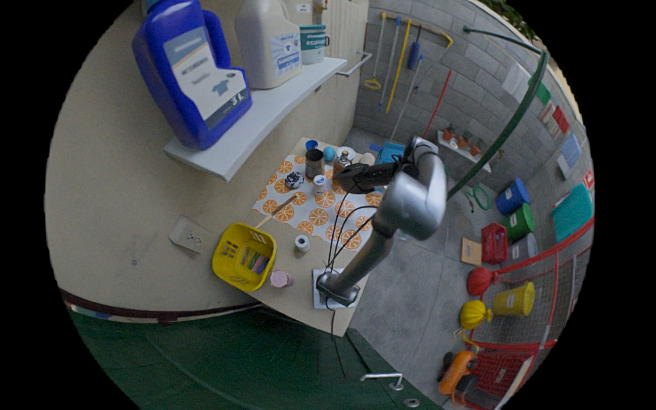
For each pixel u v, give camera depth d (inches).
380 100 67.07
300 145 33.86
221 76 6.82
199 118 7.05
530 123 27.00
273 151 27.40
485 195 68.41
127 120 5.33
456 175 70.72
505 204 57.72
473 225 60.67
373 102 71.50
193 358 8.41
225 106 8.32
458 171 68.12
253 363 12.88
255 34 7.59
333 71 15.17
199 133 7.66
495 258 45.06
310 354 21.23
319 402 7.82
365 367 17.75
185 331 12.63
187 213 14.70
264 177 27.95
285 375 12.19
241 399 5.73
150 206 9.91
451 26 22.74
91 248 3.60
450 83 44.28
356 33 35.70
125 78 3.30
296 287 21.45
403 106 60.47
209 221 18.57
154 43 2.15
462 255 53.28
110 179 5.37
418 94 57.05
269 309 46.45
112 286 5.29
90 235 3.63
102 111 2.77
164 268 12.39
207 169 8.23
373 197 28.03
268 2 5.60
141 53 2.35
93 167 3.52
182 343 9.78
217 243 21.26
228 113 8.83
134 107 5.42
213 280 22.07
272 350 19.09
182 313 15.22
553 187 23.63
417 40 35.41
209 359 9.79
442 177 6.90
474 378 14.15
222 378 7.66
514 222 46.34
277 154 29.05
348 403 7.78
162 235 11.82
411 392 8.25
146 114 6.75
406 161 14.40
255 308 41.60
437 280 50.80
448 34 26.41
